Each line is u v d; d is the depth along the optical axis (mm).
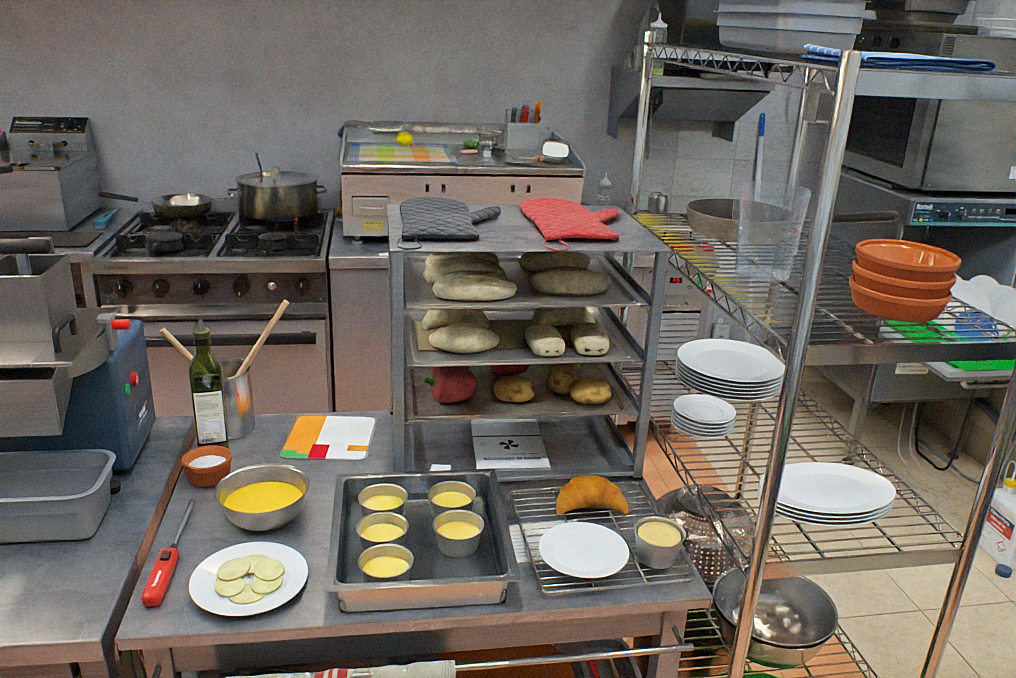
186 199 3415
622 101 3528
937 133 2925
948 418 3707
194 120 3473
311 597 1256
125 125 3435
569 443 1747
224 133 3512
